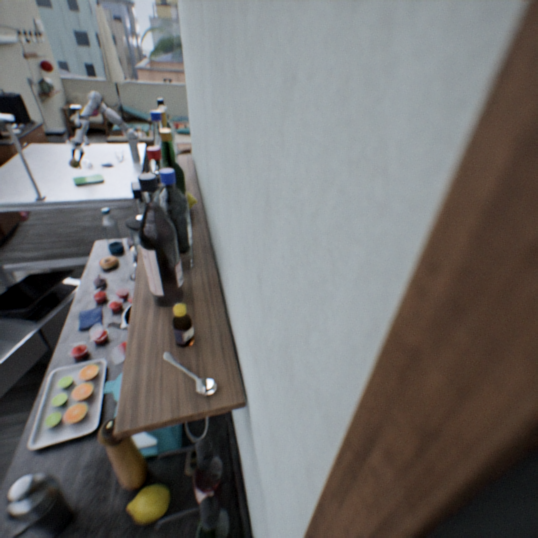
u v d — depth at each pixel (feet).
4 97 13.132
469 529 0.260
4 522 2.508
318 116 0.474
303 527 0.851
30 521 2.132
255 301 1.168
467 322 0.191
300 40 0.506
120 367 3.726
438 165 0.262
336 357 0.510
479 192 0.173
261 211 0.909
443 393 0.217
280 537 1.221
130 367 1.845
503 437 0.177
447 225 0.197
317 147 0.490
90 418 3.195
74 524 2.522
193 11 2.256
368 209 0.372
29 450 2.937
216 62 1.446
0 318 6.158
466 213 0.183
